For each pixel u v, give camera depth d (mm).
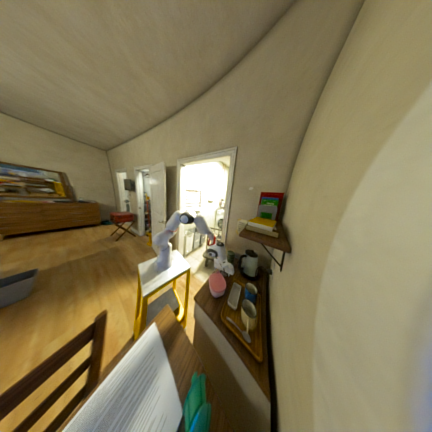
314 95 736
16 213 2740
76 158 3356
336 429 133
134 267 1861
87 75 1358
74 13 996
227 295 696
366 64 280
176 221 801
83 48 1153
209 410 405
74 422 432
